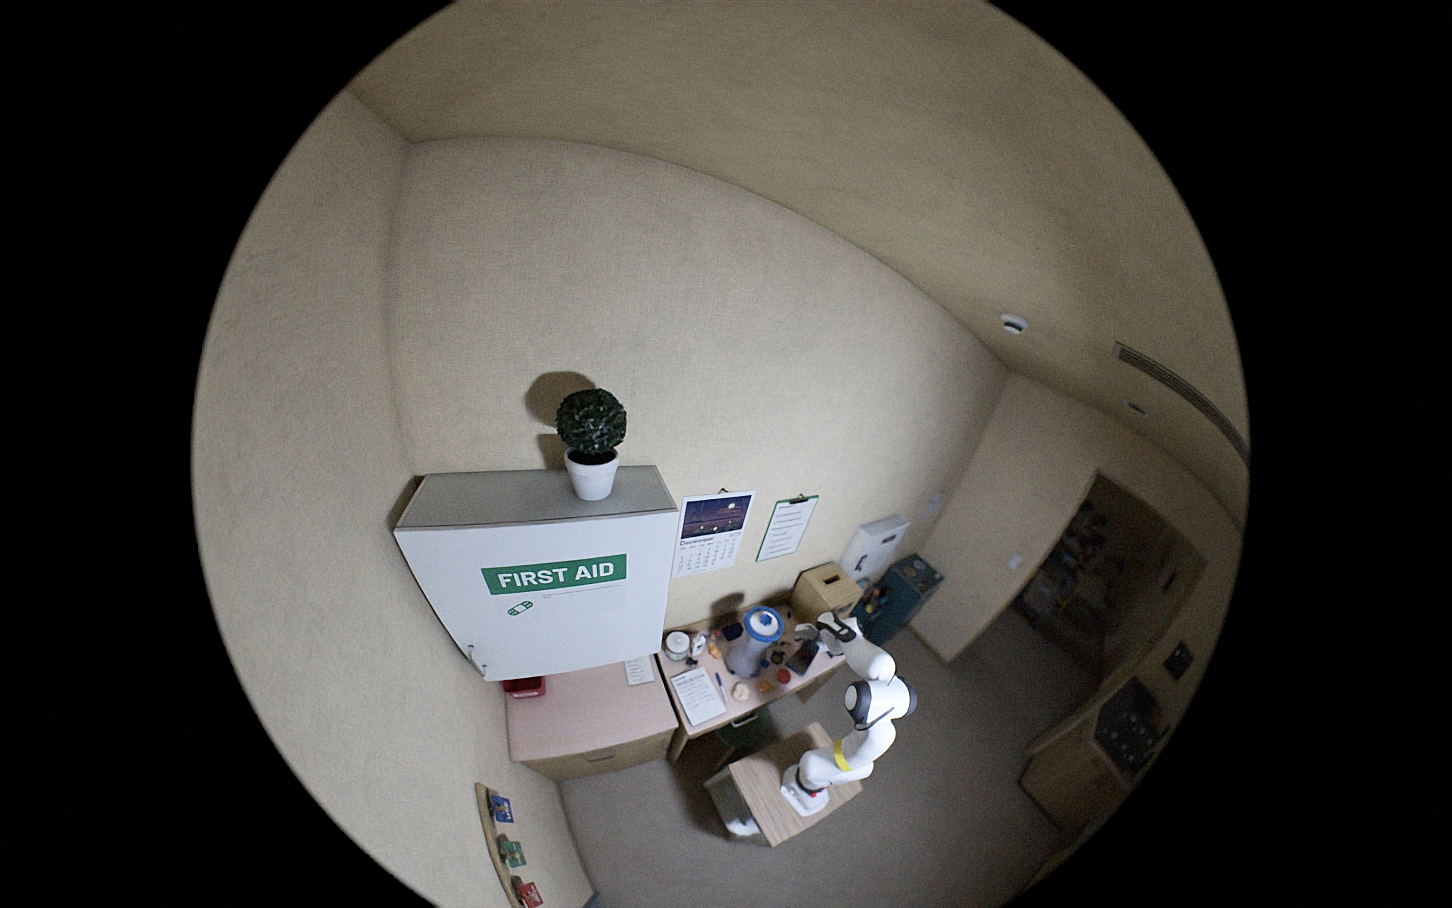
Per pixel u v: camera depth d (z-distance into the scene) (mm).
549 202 393
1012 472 1665
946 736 1400
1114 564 2266
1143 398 450
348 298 216
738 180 481
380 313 314
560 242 440
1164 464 627
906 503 1665
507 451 579
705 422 773
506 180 335
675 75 191
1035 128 86
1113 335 337
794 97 210
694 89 219
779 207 568
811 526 1257
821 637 1114
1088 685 1398
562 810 810
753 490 974
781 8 75
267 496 96
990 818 670
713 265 585
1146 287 131
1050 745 877
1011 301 577
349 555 248
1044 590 2352
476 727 492
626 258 507
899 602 2007
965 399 1436
